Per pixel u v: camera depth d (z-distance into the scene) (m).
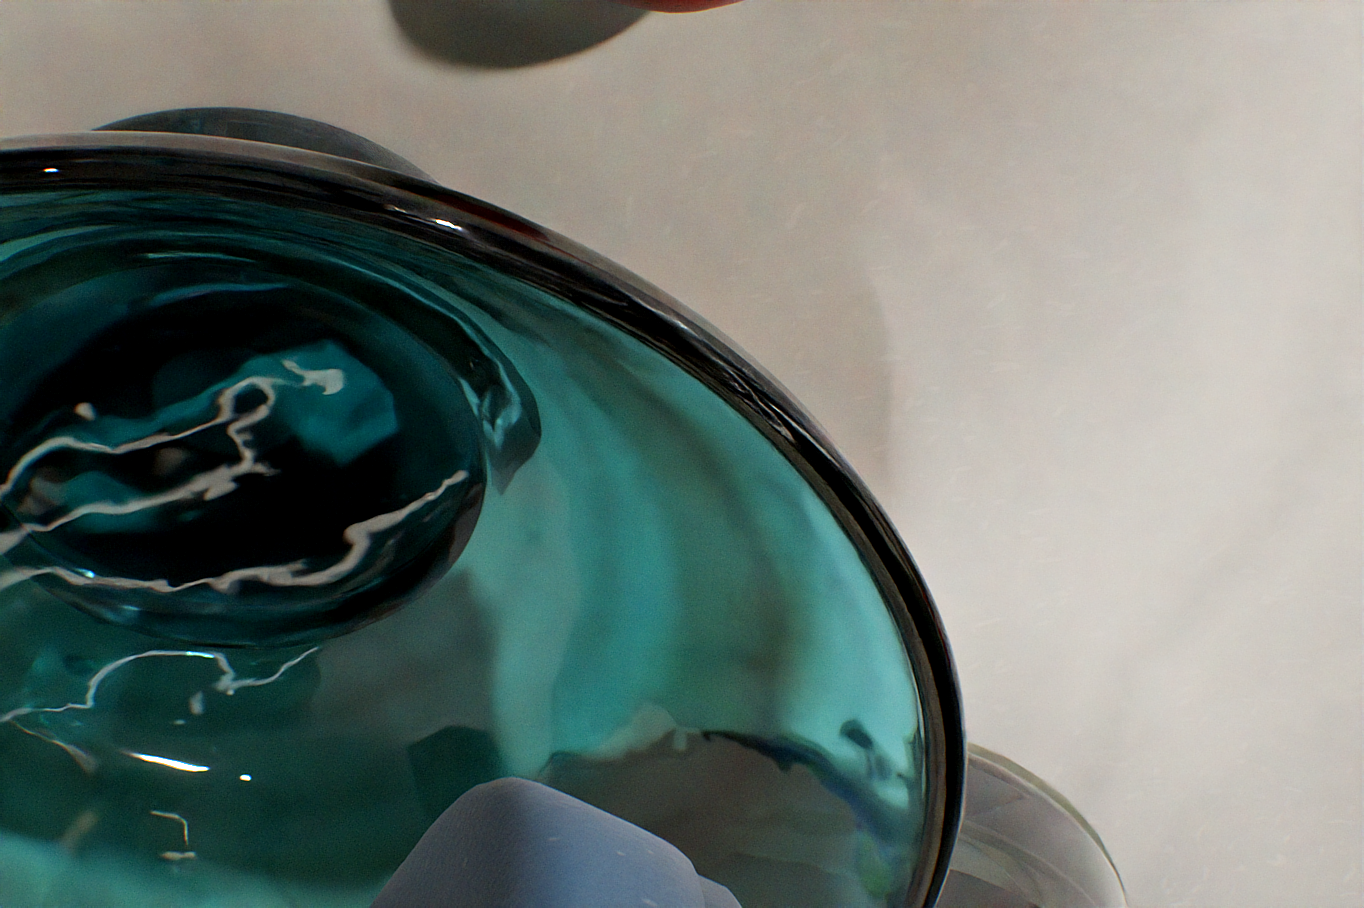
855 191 0.316
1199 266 0.321
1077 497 0.341
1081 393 0.332
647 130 0.311
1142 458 0.337
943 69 0.306
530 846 0.140
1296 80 0.306
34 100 0.309
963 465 0.338
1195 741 0.364
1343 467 0.338
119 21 0.304
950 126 0.311
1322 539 0.344
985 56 0.305
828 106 0.309
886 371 0.330
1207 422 0.334
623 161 0.314
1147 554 0.346
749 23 0.303
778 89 0.308
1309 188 0.315
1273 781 0.369
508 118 0.311
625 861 0.140
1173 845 0.376
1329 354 0.328
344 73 0.307
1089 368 0.330
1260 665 0.357
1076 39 0.304
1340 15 0.302
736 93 0.308
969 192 0.316
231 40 0.305
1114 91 0.308
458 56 0.306
